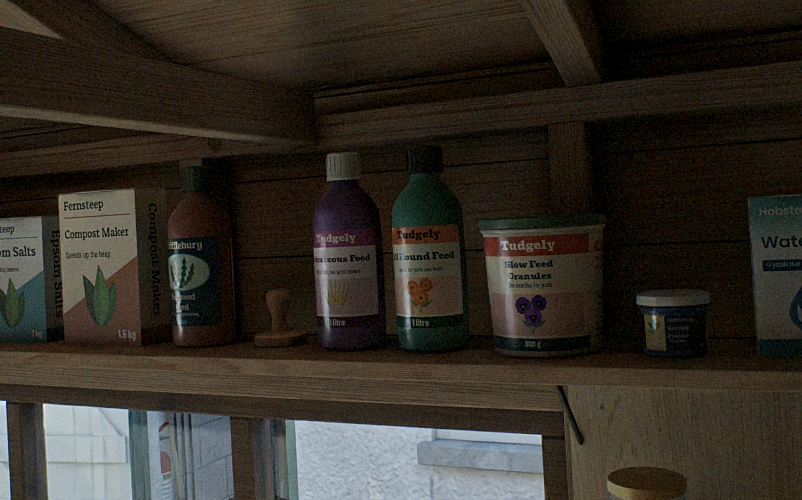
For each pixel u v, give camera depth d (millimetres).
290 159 1323
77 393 1460
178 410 1367
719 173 1057
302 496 3349
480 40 1122
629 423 1023
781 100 963
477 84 1193
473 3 1040
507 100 1102
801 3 973
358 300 1055
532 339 932
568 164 1068
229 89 1037
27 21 1036
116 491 3692
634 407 1021
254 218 1351
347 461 3264
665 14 1022
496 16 1063
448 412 1170
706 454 986
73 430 3738
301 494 3351
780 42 1028
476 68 1195
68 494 3739
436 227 1009
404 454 3162
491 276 972
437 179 1041
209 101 1000
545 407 1080
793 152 1022
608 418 1034
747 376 804
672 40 1076
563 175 1070
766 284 867
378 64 1211
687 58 1074
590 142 1091
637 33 1069
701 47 1067
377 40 1147
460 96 1204
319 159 1301
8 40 744
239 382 1278
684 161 1075
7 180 1559
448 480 3087
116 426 3697
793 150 1022
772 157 1032
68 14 1079
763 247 868
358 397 1193
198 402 1350
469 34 1110
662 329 892
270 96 1118
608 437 1034
